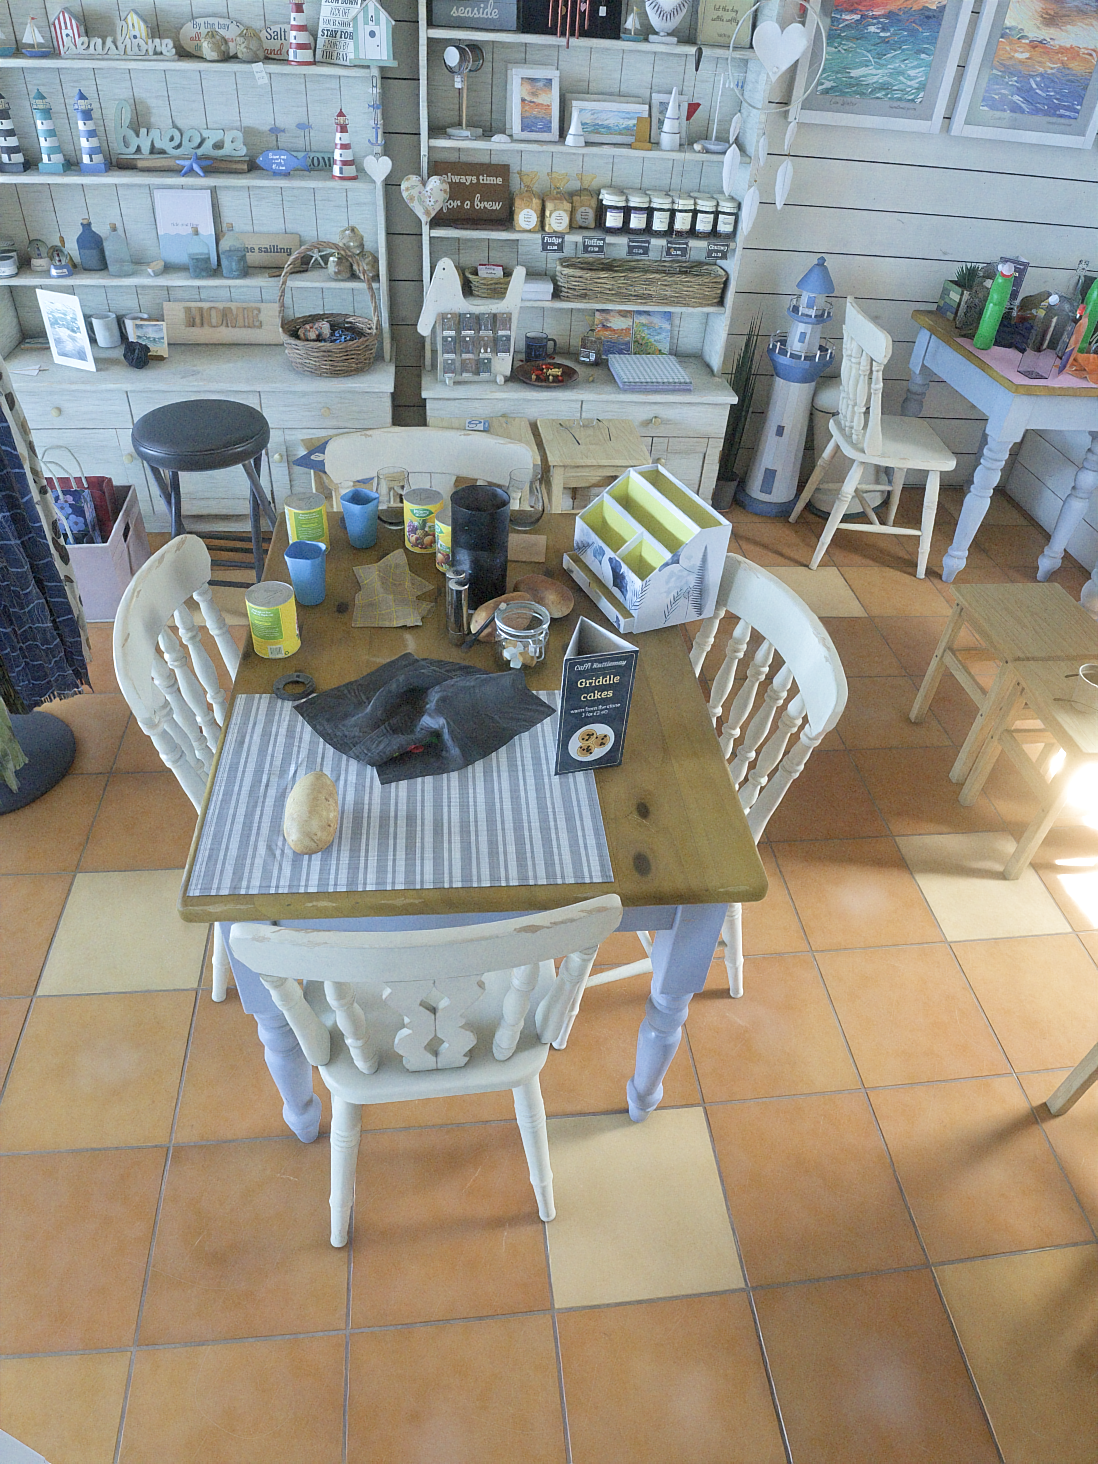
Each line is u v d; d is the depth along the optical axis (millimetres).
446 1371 1394
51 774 2288
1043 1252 1577
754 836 1589
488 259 3133
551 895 1165
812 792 2442
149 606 1469
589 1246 1550
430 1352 1413
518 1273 1510
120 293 3058
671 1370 1413
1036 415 2909
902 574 3355
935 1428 1368
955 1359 1443
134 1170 1593
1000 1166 1694
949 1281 1534
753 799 1642
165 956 1932
